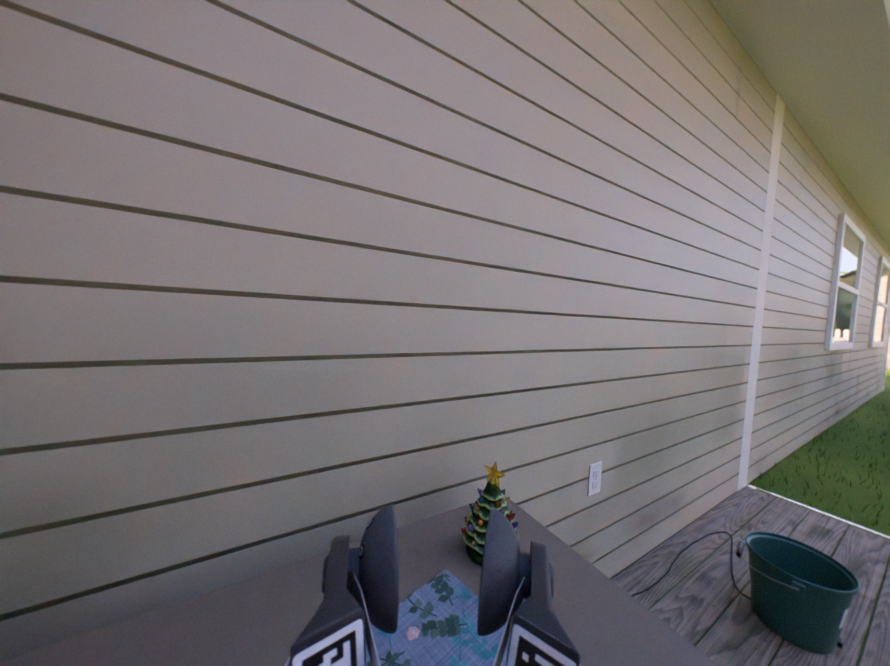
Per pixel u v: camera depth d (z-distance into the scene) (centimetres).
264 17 52.9
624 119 107.6
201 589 53.8
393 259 67.7
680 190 131.3
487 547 11.2
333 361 62.6
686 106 129.1
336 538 11.9
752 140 168.7
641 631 43.1
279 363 57.6
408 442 72.6
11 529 42.2
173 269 49.0
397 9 64.4
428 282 72.5
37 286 41.9
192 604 43.4
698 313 148.5
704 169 141.5
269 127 54.3
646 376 127.2
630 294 117.0
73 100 42.5
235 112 51.7
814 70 165.9
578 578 51.3
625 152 109.2
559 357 98.4
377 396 67.9
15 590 42.8
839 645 100.0
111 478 47.0
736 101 154.5
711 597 117.9
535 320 91.7
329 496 64.0
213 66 49.8
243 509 56.2
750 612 112.5
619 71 104.3
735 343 176.1
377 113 63.8
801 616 99.4
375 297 66.2
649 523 137.3
